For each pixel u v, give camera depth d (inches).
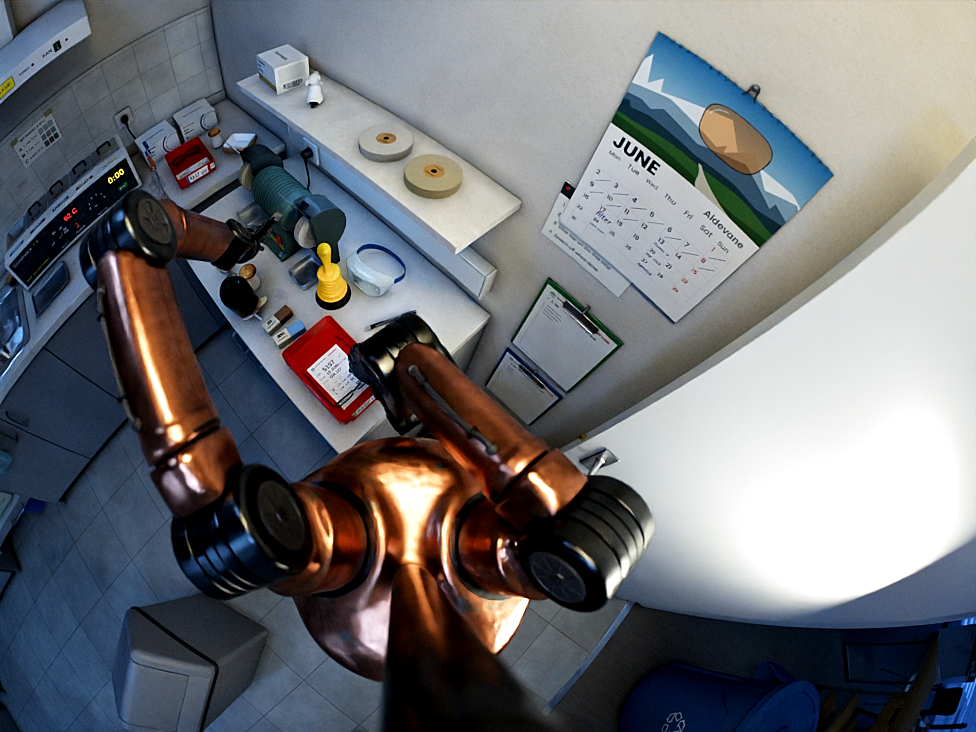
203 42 40.36
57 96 23.57
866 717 57.81
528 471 14.68
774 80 12.53
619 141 21.45
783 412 18.38
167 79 40.30
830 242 15.80
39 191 30.81
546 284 35.66
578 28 17.42
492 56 22.41
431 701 2.93
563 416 49.99
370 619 16.68
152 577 50.80
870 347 12.23
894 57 6.60
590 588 12.55
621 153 21.97
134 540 52.31
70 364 38.67
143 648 24.95
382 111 32.68
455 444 16.47
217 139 46.64
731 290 23.05
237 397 68.80
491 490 15.38
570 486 14.59
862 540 17.62
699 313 26.22
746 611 36.16
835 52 9.01
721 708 39.72
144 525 54.20
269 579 11.07
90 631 40.17
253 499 11.38
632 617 67.66
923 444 11.41
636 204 23.87
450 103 27.94
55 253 33.60
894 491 14.05
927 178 8.90
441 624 5.91
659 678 58.95
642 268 27.09
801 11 8.75
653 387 34.91
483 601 18.25
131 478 56.67
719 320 25.27
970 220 5.52
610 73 18.56
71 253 35.91
